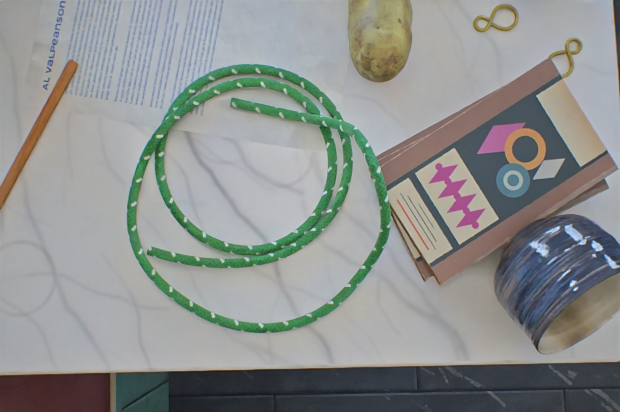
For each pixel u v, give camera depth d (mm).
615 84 559
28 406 826
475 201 503
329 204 556
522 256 466
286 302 549
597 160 506
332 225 554
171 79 571
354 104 564
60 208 563
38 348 552
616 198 549
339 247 552
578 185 505
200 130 565
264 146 563
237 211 558
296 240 549
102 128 569
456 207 503
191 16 576
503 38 566
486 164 504
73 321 553
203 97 559
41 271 558
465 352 541
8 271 559
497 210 504
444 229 502
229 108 567
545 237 462
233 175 561
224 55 571
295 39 571
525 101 504
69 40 577
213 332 549
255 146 563
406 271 549
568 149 505
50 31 578
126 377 971
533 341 470
